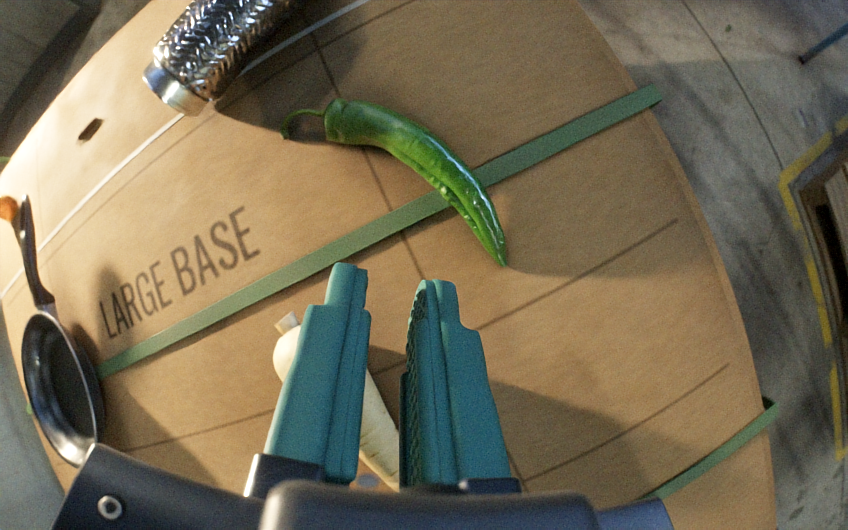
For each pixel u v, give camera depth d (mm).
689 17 1032
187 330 304
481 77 291
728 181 968
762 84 969
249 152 314
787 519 743
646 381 249
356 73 307
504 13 295
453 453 63
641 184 265
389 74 303
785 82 951
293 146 308
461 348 90
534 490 251
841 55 899
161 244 320
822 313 848
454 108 292
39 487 313
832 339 825
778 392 854
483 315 273
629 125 271
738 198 957
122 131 346
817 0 934
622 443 245
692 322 248
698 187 984
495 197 281
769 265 915
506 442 260
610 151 271
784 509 758
